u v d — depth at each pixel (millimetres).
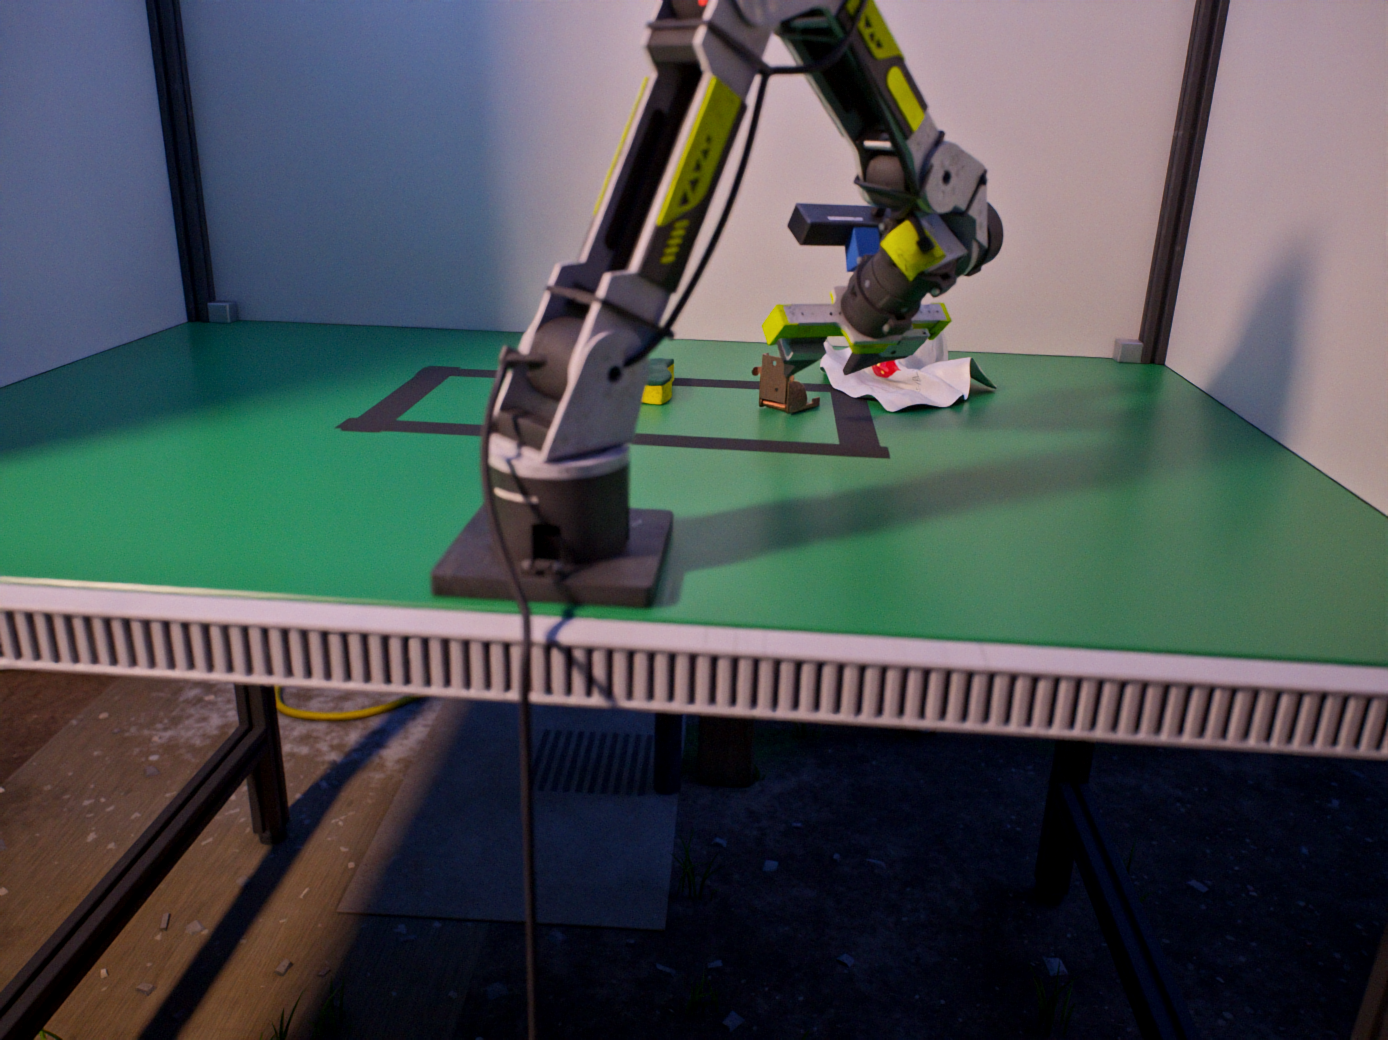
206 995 1486
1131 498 924
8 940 1572
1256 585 757
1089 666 645
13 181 1161
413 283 1504
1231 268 1237
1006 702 650
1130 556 801
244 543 777
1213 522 874
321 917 1634
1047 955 1603
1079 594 735
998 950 1610
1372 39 962
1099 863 1452
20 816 1839
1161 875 1780
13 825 1816
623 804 1910
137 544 770
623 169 738
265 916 1632
